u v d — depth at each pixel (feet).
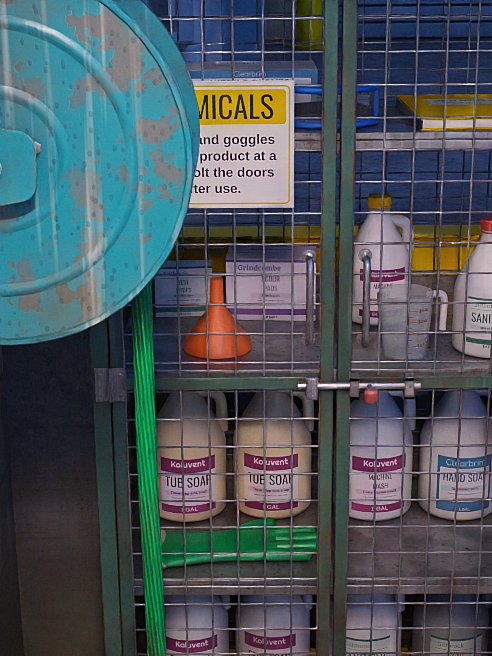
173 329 7.973
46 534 9.448
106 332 7.003
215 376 7.105
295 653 7.686
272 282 8.037
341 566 7.457
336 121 6.635
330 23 6.476
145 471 5.540
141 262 4.826
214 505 8.403
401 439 8.257
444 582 7.614
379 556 7.946
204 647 8.680
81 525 9.423
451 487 8.285
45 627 9.697
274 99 6.584
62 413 9.141
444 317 7.543
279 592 7.639
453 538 7.425
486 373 7.116
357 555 7.960
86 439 9.204
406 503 8.433
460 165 10.927
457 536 8.181
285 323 8.065
